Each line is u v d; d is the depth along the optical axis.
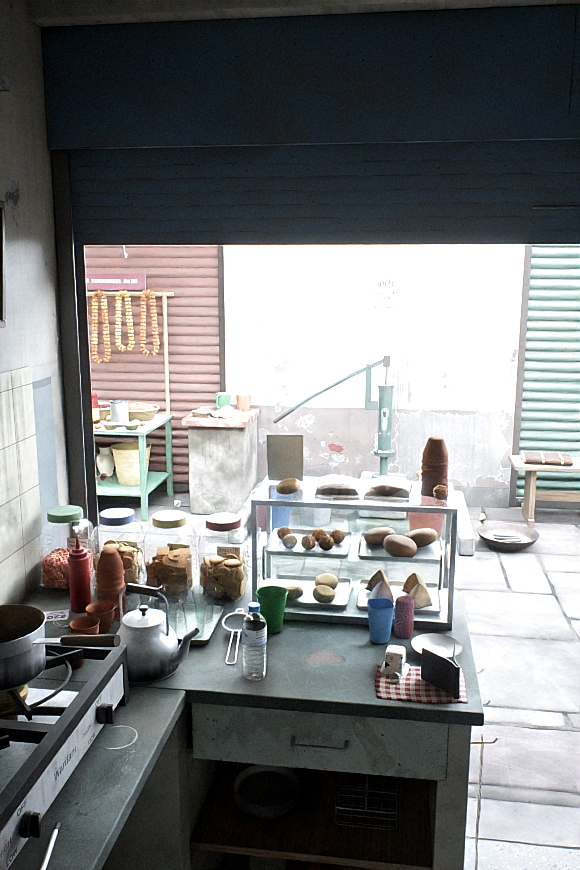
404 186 2.177
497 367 5.655
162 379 6.095
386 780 2.077
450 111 2.077
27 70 2.127
